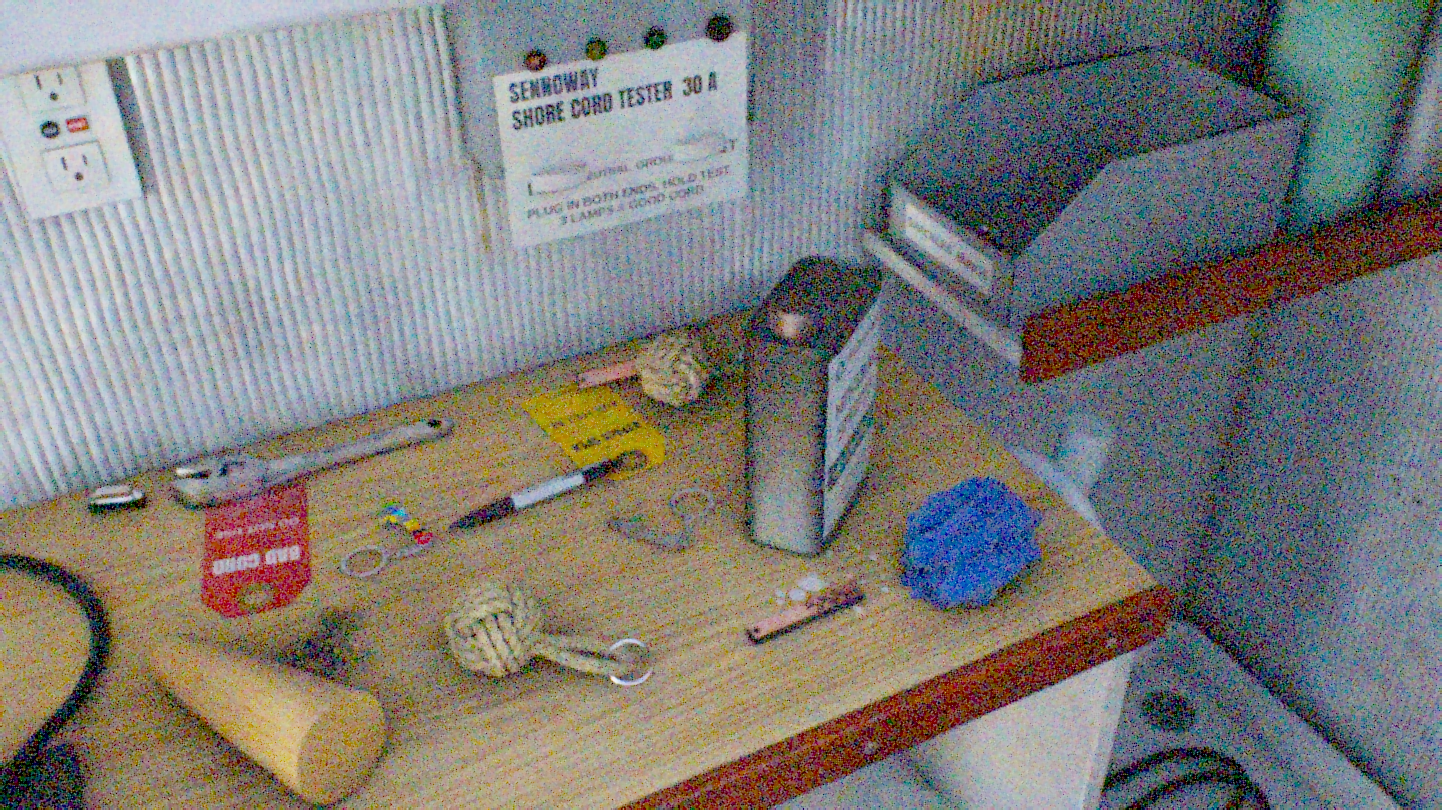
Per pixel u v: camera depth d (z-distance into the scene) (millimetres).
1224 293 1038
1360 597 1471
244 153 870
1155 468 1553
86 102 801
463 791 709
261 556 871
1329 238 1066
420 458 961
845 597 822
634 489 927
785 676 776
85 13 361
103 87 801
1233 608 1671
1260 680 1661
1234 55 1257
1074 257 997
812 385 787
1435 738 1425
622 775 716
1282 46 1066
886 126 1106
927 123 1125
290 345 956
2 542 888
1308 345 1442
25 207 822
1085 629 803
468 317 1014
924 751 1180
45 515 911
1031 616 814
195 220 877
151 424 938
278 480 929
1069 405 1415
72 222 841
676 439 976
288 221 908
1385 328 1342
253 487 920
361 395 1006
